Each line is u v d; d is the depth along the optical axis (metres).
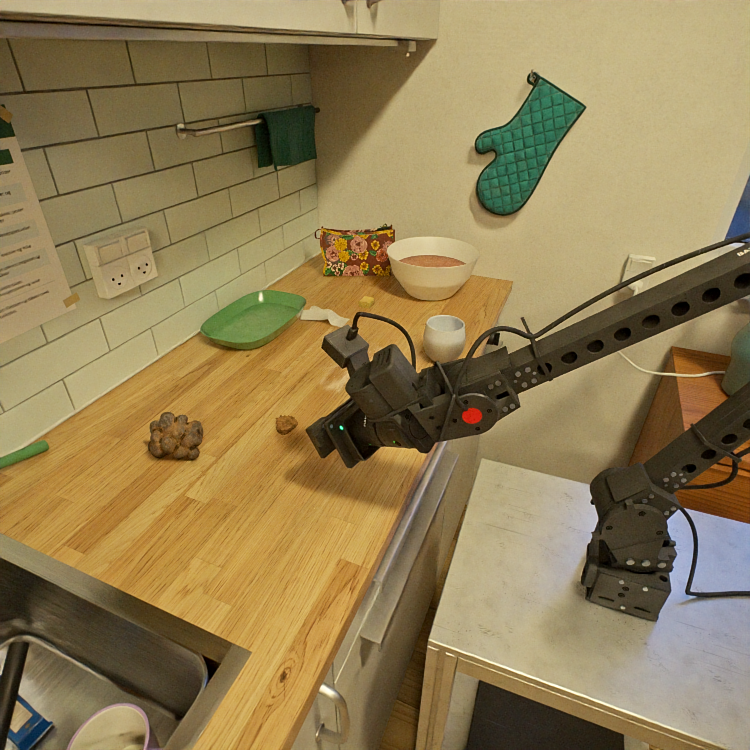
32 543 0.639
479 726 1.039
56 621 0.652
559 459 1.609
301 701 0.485
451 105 1.213
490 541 0.769
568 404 1.496
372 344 1.073
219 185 1.078
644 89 1.053
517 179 1.197
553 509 0.823
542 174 1.181
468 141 1.238
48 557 0.619
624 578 0.643
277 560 0.619
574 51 1.067
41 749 0.605
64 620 0.638
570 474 1.621
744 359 1.024
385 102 1.269
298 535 0.651
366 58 1.234
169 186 0.952
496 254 1.353
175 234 0.992
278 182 1.277
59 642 0.690
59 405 0.837
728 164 1.061
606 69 1.061
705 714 0.570
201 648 0.526
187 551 0.629
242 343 1.017
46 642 0.710
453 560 0.740
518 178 1.195
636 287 1.200
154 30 0.520
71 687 0.664
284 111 1.151
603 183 1.170
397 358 0.552
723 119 1.027
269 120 1.092
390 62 1.218
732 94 1.002
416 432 0.581
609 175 1.157
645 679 0.601
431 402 0.548
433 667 0.671
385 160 1.343
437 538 1.276
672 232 1.165
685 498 0.987
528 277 1.351
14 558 0.618
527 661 0.618
